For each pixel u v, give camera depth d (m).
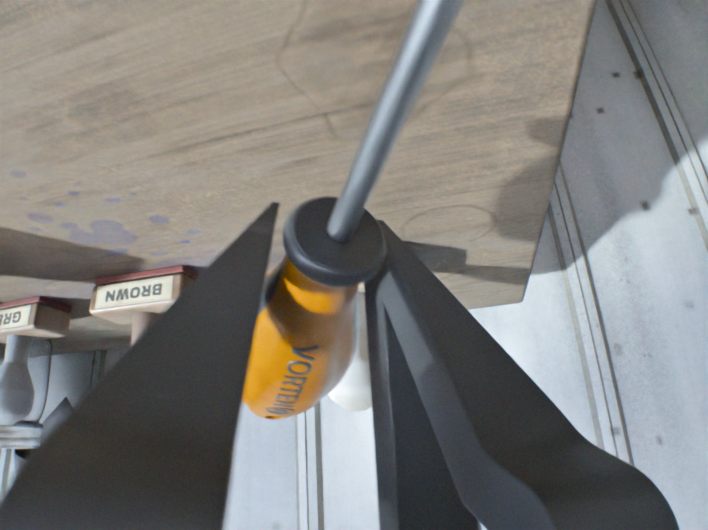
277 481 0.384
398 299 0.089
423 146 0.157
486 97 0.135
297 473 0.380
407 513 0.082
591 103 0.430
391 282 0.093
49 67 0.114
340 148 0.157
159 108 0.132
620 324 0.355
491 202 0.197
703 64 0.412
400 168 0.170
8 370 0.274
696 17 0.432
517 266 0.272
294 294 0.091
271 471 0.389
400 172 0.172
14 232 0.199
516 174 0.176
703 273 0.350
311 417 0.392
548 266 0.387
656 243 0.368
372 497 0.360
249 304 0.071
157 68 0.118
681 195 0.376
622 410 0.333
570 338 0.362
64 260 0.231
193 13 0.103
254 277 0.076
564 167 0.415
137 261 0.237
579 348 0.357
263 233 0.087
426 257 0.251
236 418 0.055
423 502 0.084
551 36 0.114
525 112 0.142
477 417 0.065
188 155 0.155
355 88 0.130
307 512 0.364
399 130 0.063
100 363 0.473
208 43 0.112
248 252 0.081
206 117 0.138
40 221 0.191
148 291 0.241
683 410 0.321
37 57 0.110
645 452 0.318
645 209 0.381
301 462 0.380
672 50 0.426
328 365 0.107
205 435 0.052
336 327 0.099
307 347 0.100
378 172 0.069
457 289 0.307
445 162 0.167
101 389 0.052
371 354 0.099
